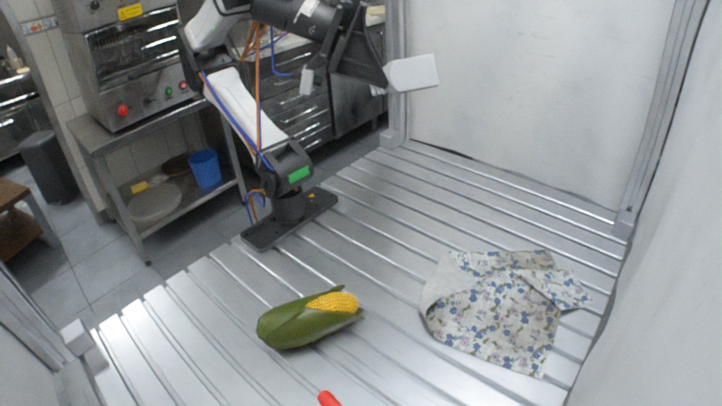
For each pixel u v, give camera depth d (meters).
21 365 0.374
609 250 0.608
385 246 0.663
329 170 2.568
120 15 1.382
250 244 0.671
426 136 0.952
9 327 0.382
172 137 2.443
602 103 0.631
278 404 0.444
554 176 0.765
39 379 0.397
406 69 0.516
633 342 0.246
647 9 0.494
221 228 2.121
